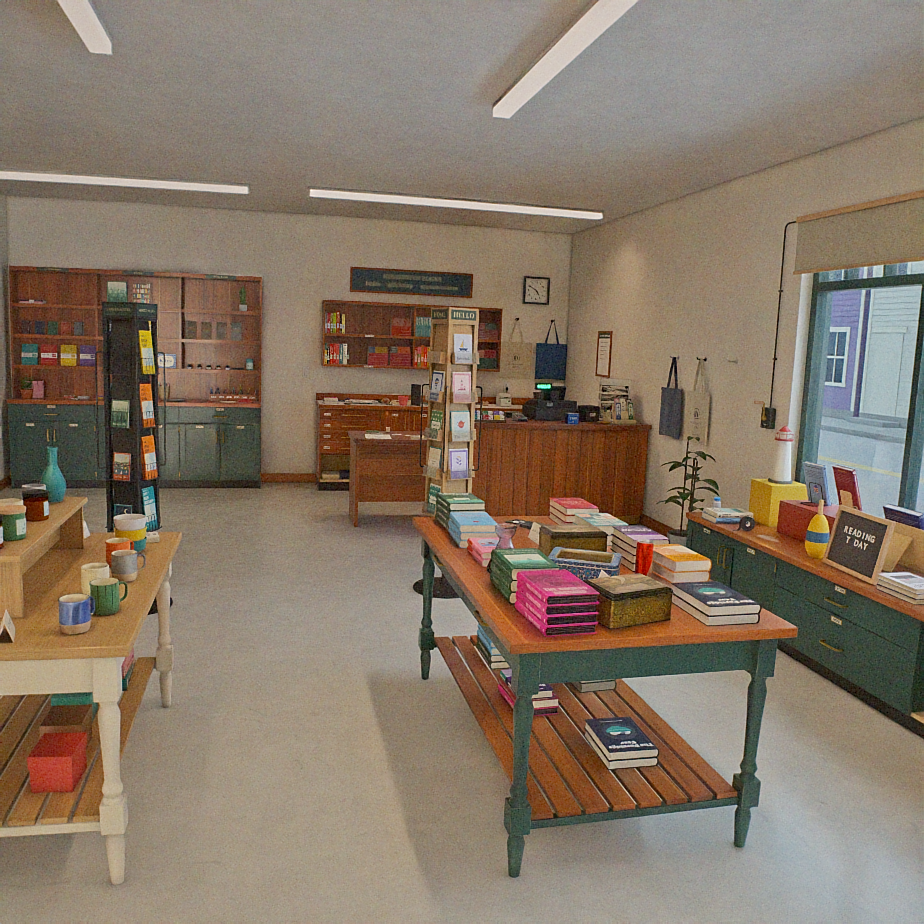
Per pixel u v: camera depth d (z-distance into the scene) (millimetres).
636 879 2368
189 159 5921
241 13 3176
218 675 3701
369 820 2620
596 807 2395
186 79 4037
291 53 3626
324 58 3682
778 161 5248
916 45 3160
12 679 2094
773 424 5386
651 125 4572
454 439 4916
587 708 3077
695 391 6341
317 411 8584
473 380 4948
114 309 4263
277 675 3734
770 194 5431
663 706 3568
